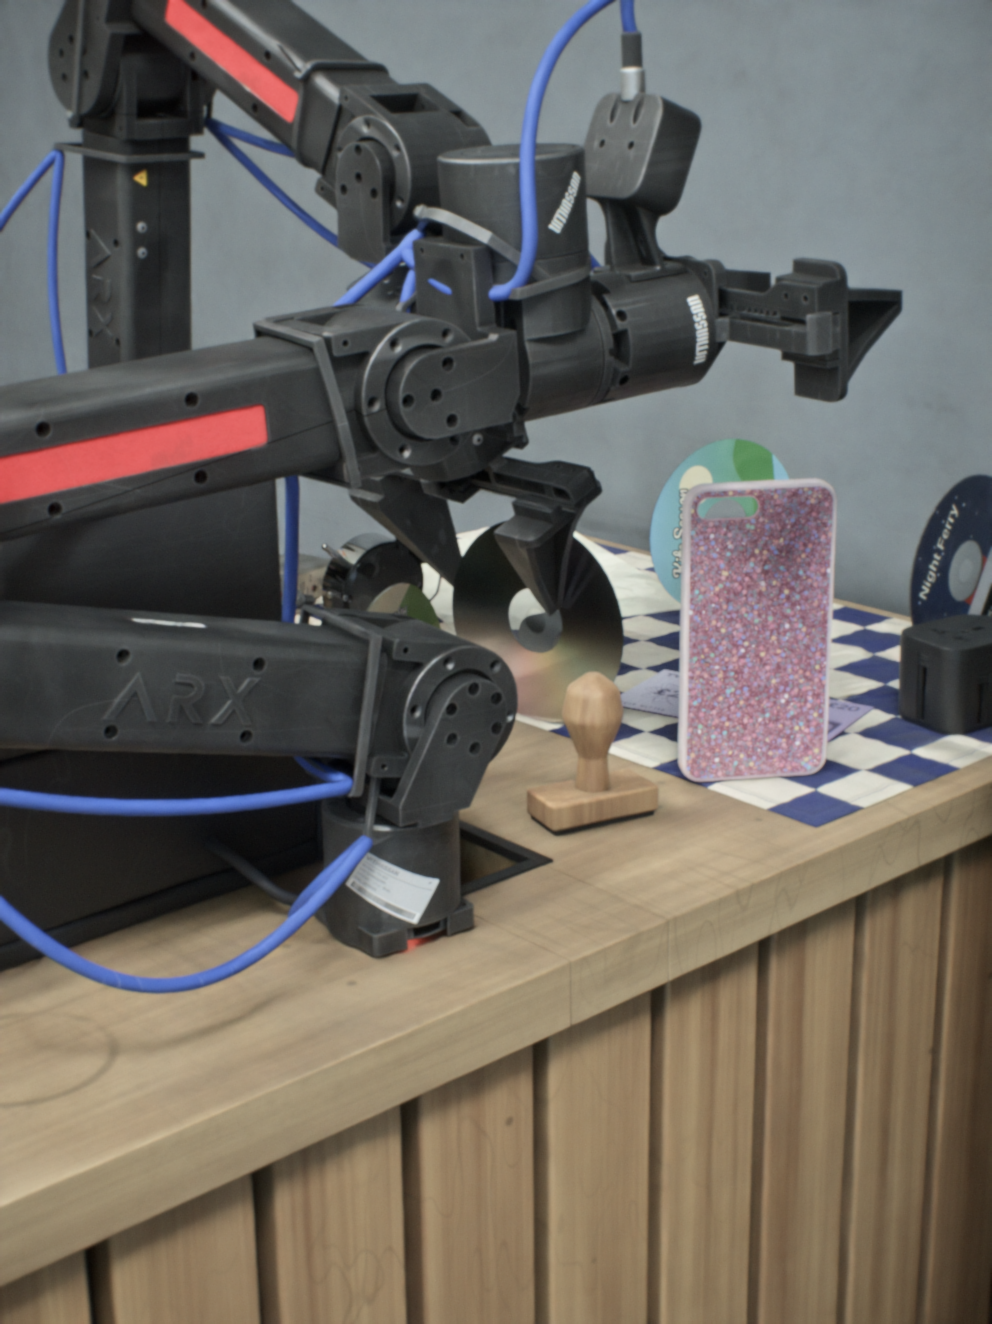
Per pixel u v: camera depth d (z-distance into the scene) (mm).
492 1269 894
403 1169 859
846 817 1013
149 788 890
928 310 1306
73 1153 722
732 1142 996
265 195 1826
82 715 755
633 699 1185
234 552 916
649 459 1529
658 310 869
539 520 1055
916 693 1132
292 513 858
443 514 1156
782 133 1365
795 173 1364
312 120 1031
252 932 895
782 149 1368
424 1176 850
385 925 868
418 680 838
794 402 1409
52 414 719
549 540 1094
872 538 1383
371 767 839
